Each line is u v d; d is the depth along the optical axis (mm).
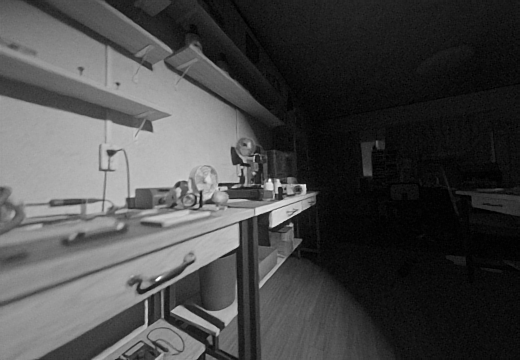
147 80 833
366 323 1009
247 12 1593
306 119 3742
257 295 634
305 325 1009
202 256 414
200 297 918
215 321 751
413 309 1106
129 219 461
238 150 1336
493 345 852
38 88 540
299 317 1071
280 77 2449
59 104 578
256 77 1509
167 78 925
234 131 1430
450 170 2298
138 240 281
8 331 183
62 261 208
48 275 198
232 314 789
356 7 1580
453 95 3290
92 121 649
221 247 473
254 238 634
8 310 183
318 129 4391
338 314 1085
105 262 243
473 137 2977
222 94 1256
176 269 314
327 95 3158
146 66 832
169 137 919
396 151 3368
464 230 1394
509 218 1748
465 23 1780
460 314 1053
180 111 986
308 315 1085
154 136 850
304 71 2459
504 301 1150
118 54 733
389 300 1196
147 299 787
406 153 3547
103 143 657
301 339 919
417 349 845
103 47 689
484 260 1728
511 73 2669
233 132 1417
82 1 553
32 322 196
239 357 562
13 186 492
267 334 957
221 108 1300
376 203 3161
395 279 1447
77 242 262
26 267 191
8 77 482
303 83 2754
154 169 842
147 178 812
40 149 538
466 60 2199
